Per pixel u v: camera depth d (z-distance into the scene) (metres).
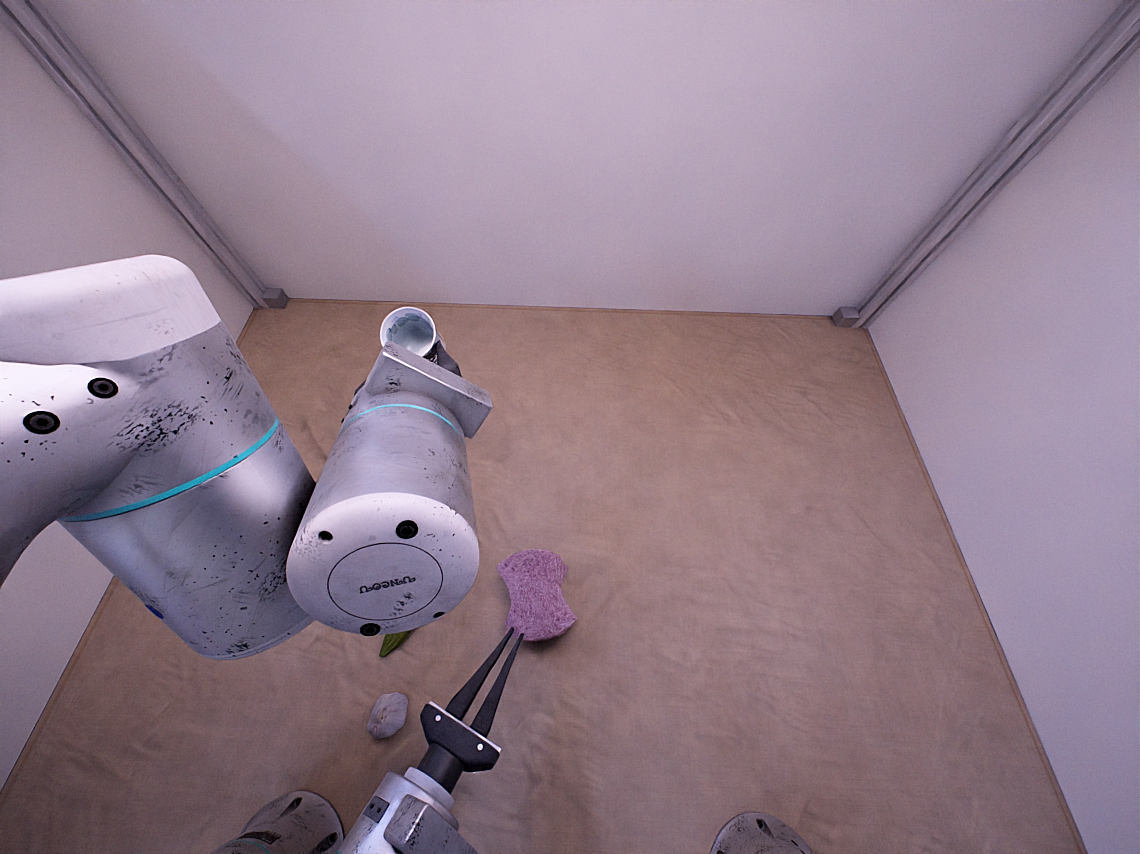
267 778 0.608
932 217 0.812
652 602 0.727
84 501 0.170
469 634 0.700
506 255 0.927
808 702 0.658
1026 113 0.652
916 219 0.817
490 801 0.598
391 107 0.680
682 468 0.849
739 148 0.715
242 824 0.584
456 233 0.882
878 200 0.786
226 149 0.748
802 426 0.898
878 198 0.783
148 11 0.586
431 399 0.324
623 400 0.926
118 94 0.678
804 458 0.861
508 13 0.574
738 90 0.642
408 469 0.228
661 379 0.955
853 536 0.785
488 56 0.617
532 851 0.573
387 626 0.233
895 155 0.716
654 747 0.629
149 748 0.624
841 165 0.733
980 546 0.737
